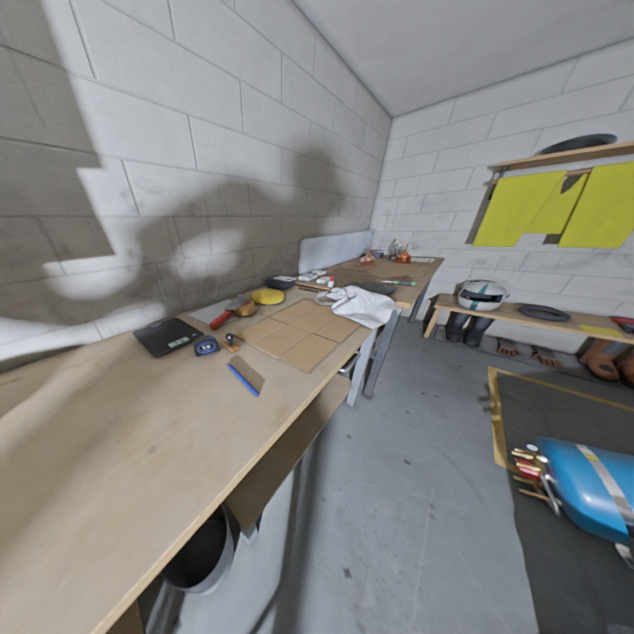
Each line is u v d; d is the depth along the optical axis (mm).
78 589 207
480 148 1481
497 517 739
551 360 1482
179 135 662
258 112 834
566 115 1220
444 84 1321
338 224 1649
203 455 324
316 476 882
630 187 1036
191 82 639
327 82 1055
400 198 1903
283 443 852
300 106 979
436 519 740
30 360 580
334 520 749
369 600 588
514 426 1053
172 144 656
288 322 740
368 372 1473
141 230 672
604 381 1298
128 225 642
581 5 853
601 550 657
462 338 1828
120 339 686
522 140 1352
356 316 745
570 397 1203
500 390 1273
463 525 723
